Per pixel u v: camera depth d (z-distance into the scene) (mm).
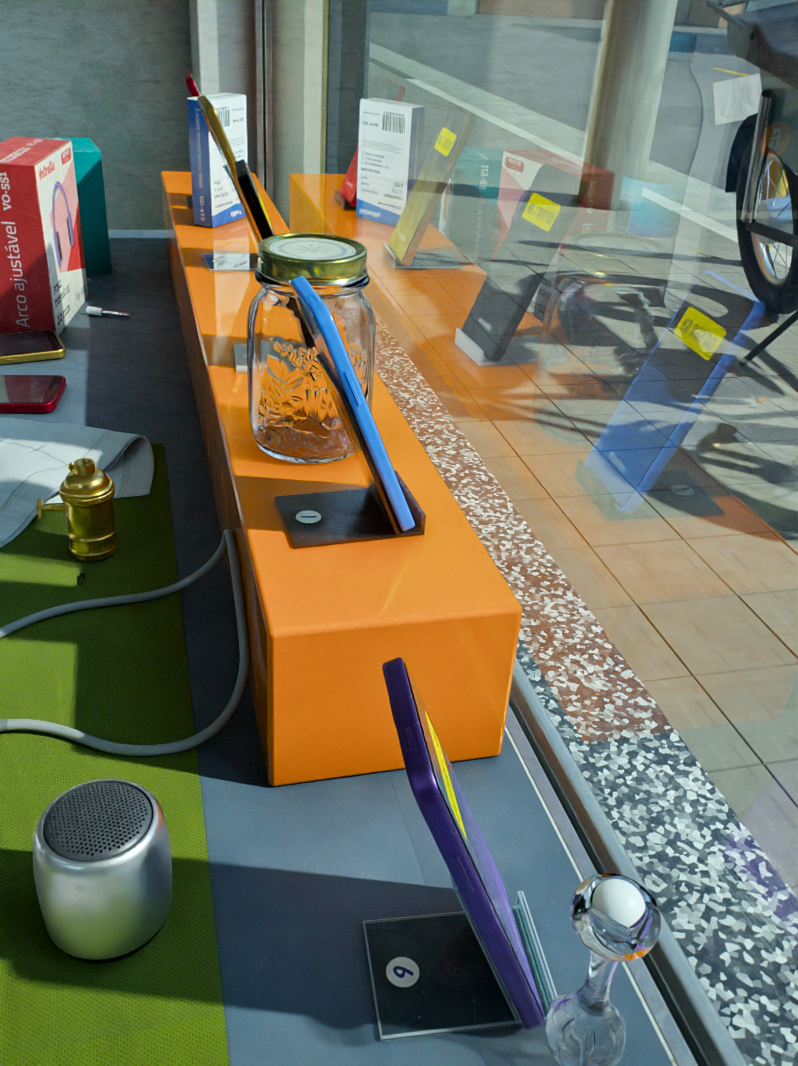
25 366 1061
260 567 546
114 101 1620
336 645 509
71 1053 416
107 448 863
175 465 883
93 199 1317
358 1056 422
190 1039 423
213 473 813
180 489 845
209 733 575
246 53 1496
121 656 643
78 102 1609
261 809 538
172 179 1407
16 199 1062
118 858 420
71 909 424
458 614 520
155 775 554
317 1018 436
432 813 347
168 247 1386
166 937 465
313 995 445
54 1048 417
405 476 652
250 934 470
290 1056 420
